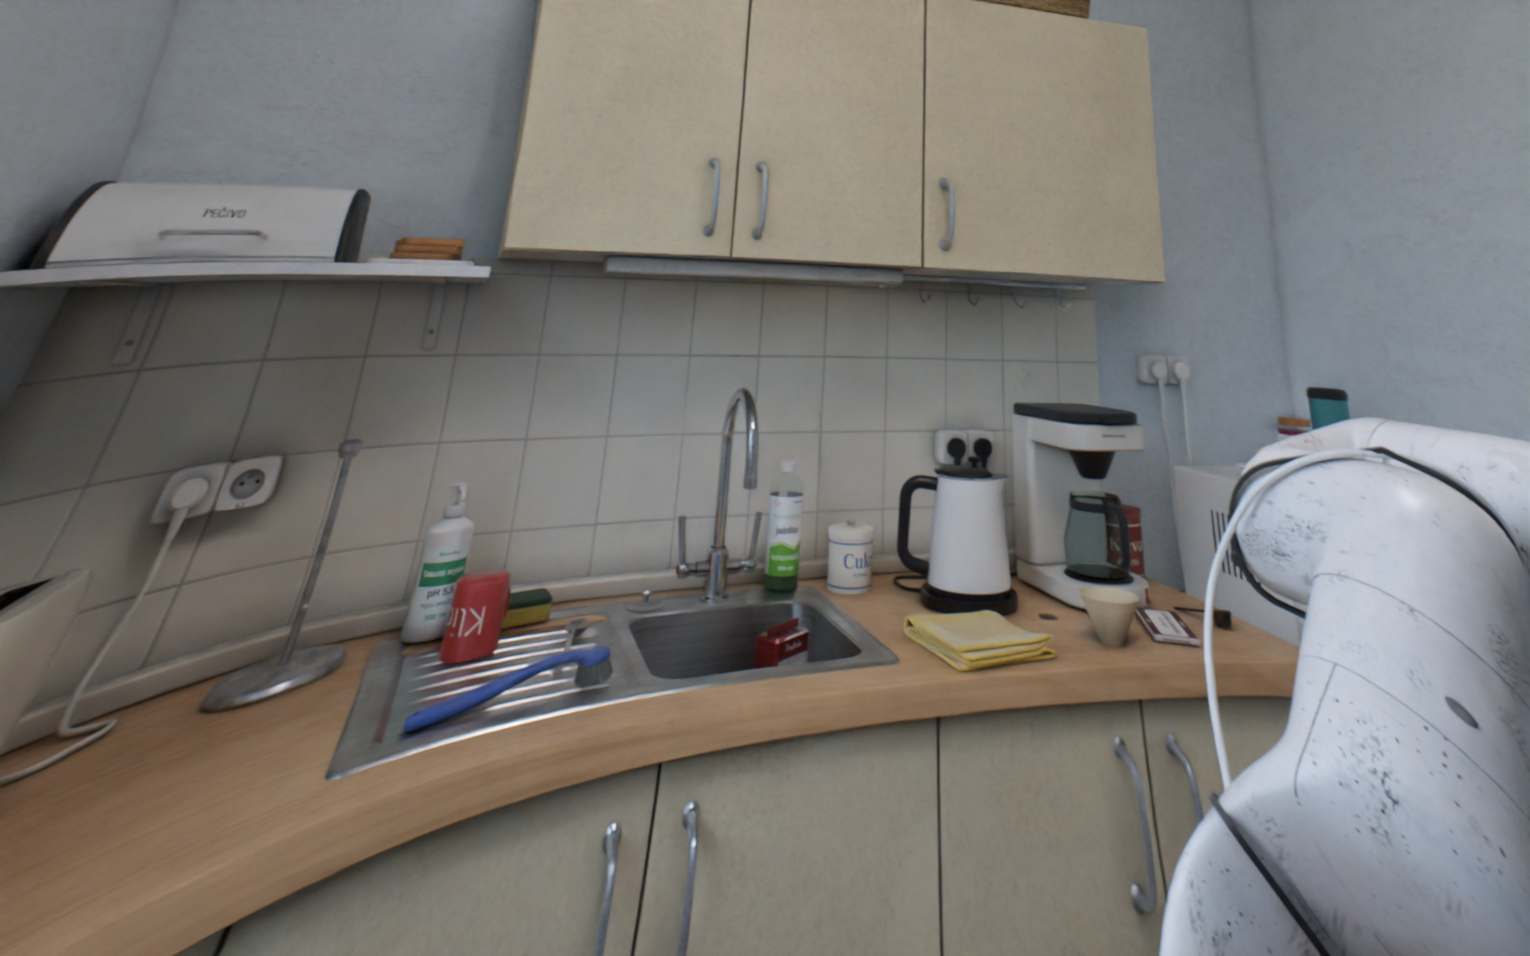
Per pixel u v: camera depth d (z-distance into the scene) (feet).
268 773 4.333
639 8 6.190
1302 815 1.683
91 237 5.008
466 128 6.588
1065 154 7.077
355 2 6.562
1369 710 1.679
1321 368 8.209
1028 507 6.578
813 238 6.187
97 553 5.477
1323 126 8.512
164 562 5.529
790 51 6.493
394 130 6.427
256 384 5.799
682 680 4.700
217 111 6.117
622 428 6.404
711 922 4.316
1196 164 8.790
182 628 5.502
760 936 4.368
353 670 5.152
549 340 6.388
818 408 6.902
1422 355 7.412
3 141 4.696
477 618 5.171
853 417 6.976
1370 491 1.900
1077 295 7.929
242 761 4.480
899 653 5.117
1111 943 4.871
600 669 4.765
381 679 4.967
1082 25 7.469
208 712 5.015
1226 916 1.715
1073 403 7.101
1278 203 8.863
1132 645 5.457
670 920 4.270
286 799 4.118
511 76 6.788
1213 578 2.008
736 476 6.579
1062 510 6.621
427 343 6.125
